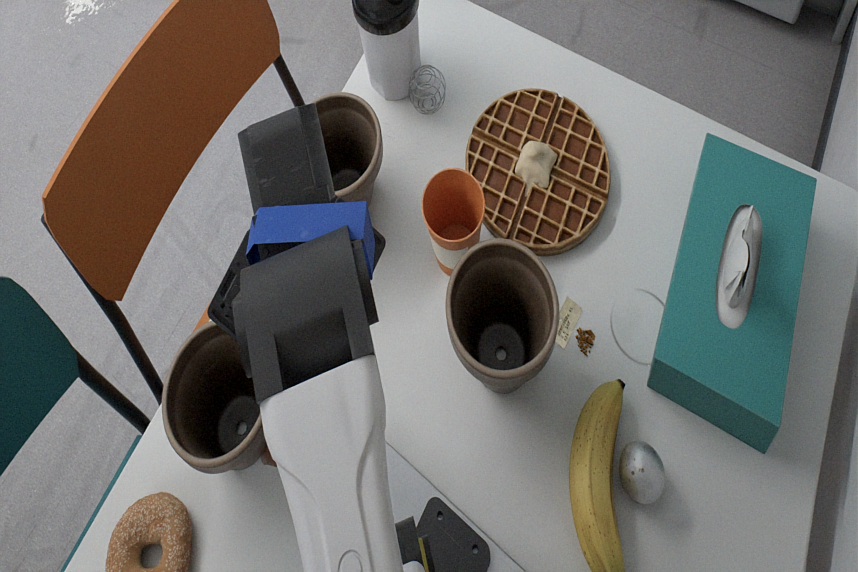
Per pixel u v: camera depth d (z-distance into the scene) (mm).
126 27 2206
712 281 812
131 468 848
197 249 1815
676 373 776
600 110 1003
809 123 1786
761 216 841
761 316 788
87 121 1022
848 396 841
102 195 1052
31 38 2231
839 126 1527
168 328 1725
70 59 2171
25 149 2029
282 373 424
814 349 824
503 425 822
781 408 743
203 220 1852
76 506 1559
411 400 847
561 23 2019
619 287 882
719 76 1879
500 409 831
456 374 855
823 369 814
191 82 1160
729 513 758
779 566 734
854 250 872
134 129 1088
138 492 835
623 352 845
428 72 1067
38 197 1947
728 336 782
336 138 974
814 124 1784
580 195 931
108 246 1067
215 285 1763
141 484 838
